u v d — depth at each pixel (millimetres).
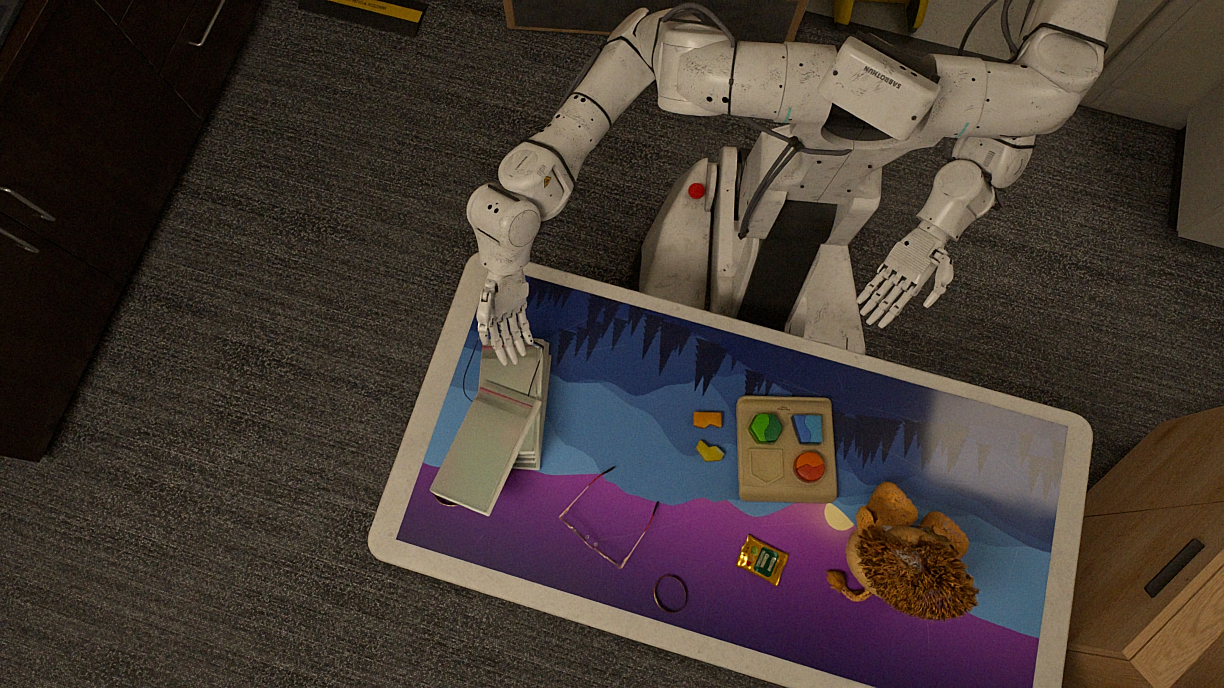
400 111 2539
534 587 1439
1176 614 1344
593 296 1588
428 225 2430
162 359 2314
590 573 1442
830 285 1975
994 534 1460
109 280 2231
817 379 1541
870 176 1305
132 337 2333
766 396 1509
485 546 1456
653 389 1536
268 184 2469
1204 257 2398
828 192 1326
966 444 1506
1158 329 2336
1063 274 2383
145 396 2284
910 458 1499
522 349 1395
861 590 1434
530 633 2107
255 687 2070
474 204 1252
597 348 1559
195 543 2171
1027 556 1449
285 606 2126
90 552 2164
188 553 2164
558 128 1266
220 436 2252
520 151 1253
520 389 1450
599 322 1574
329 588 2138
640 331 1568
